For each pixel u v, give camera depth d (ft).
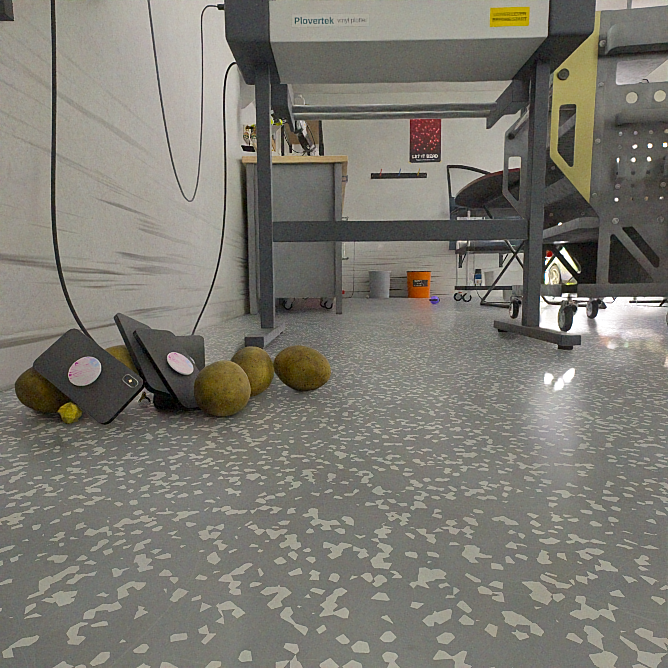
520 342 4.650
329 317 8.540
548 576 0.933
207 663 0.725
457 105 5.209
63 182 3.286
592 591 0.889
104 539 1.080
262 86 4.644
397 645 0.757
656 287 5.323
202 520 1.158
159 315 4.894
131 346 2.151
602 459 1.547
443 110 5.240
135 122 4.468
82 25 3.579
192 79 6.264
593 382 2.747
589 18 4.167
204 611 0.838
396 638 0.771
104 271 3.836
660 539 1.070
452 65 4.712
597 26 5.245
